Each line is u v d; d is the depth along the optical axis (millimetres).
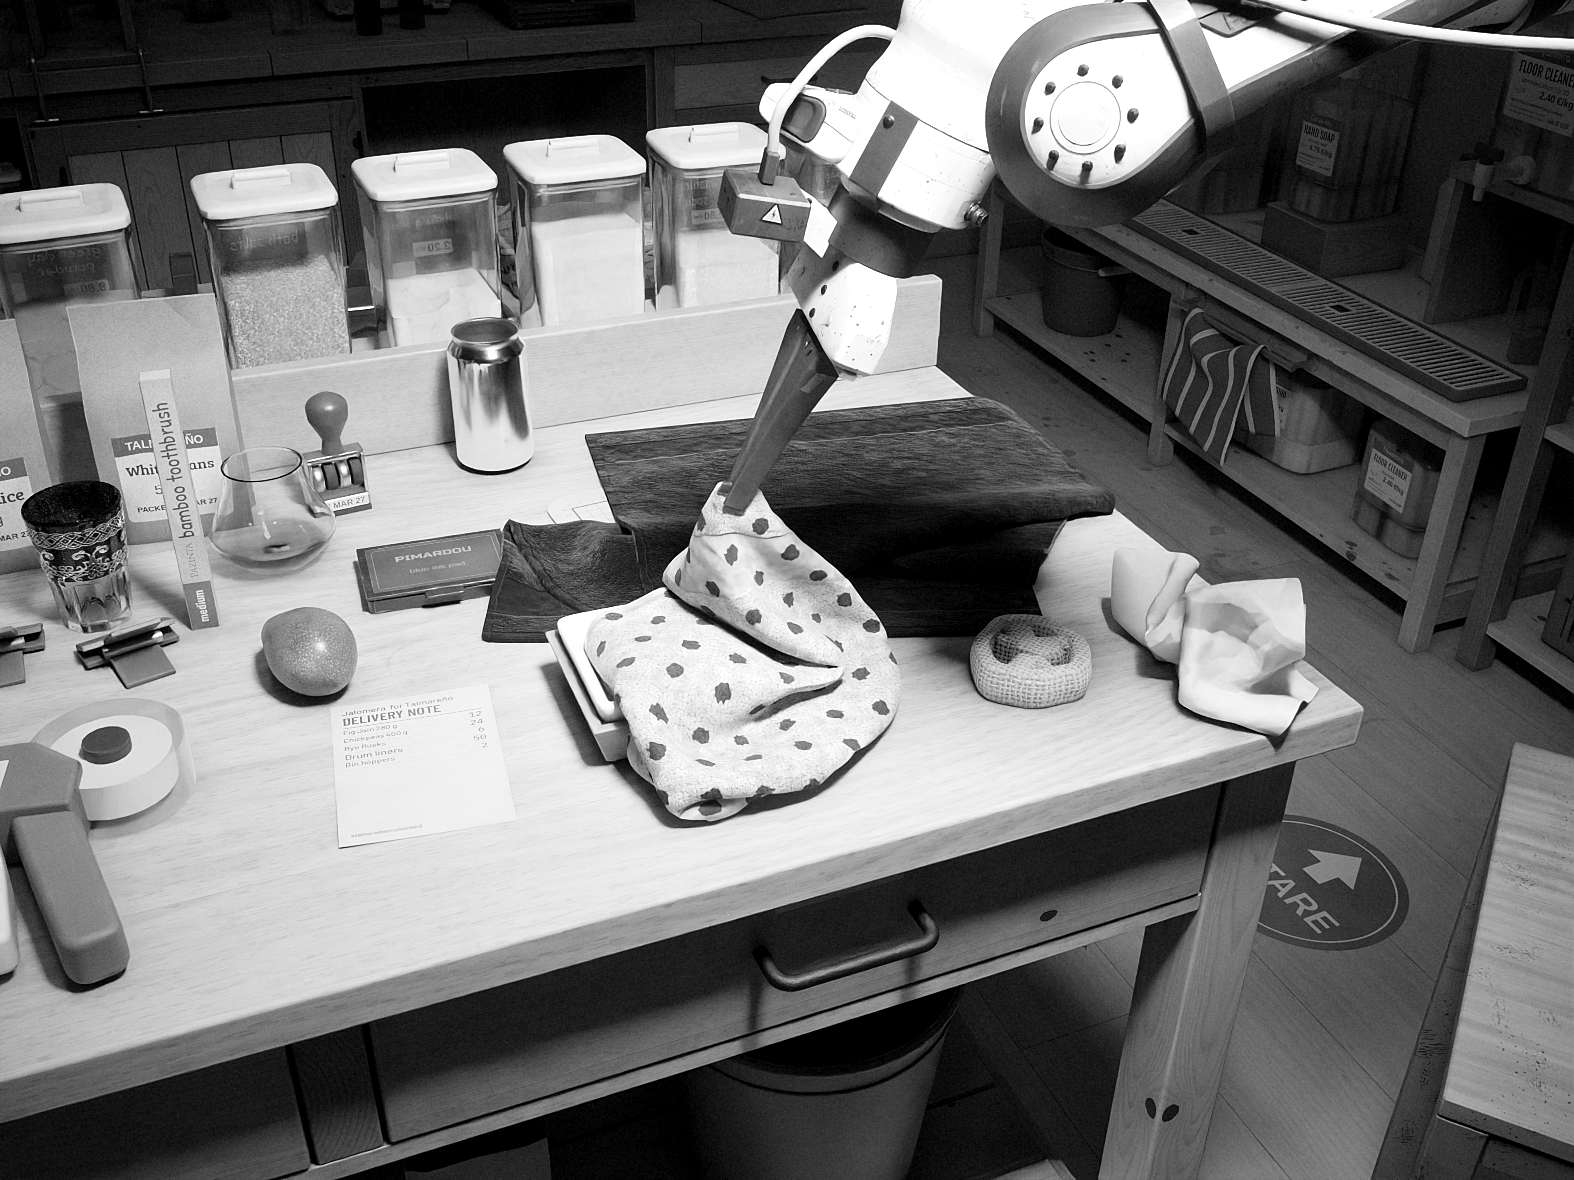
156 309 1156
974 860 1021
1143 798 1009
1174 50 684
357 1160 935
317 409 1211
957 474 1337
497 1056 936
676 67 3208
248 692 1050
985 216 844
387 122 3669
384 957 841
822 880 926
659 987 962
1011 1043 1943
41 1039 786
